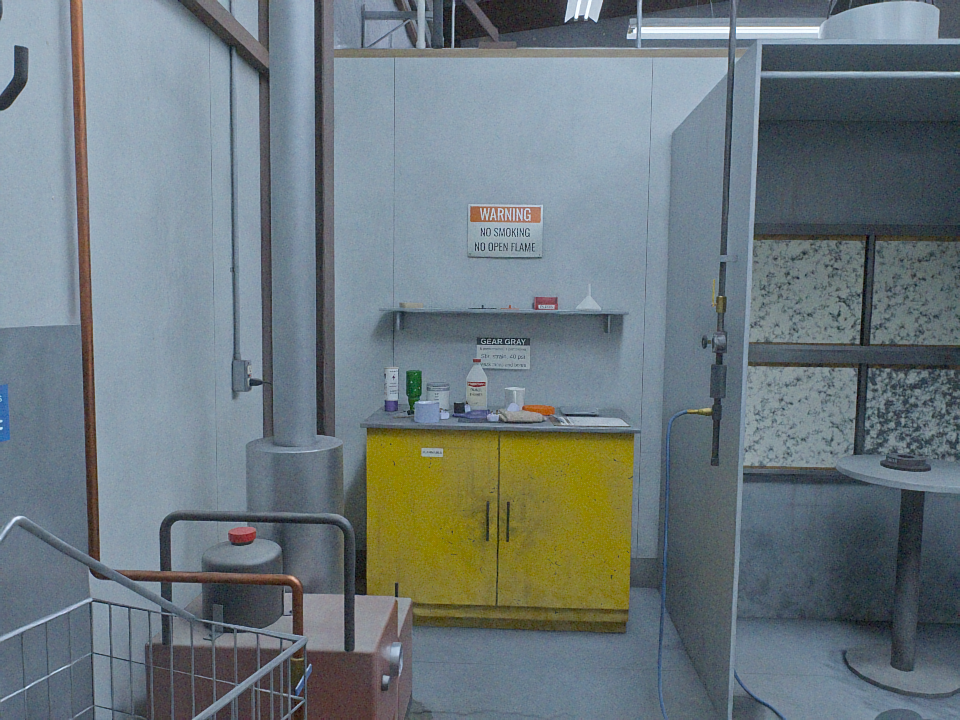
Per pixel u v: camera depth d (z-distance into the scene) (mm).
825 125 3172
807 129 3177
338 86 3558
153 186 1921
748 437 3293
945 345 3220
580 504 3101
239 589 1742
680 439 3212
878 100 2856
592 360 3616
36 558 1411
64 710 1507
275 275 2031
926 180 3173
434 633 3159
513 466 3100
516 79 3518
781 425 3282
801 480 3306
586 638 3132
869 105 2928
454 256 3603
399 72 3540
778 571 3346
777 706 2620
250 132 2605
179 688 1707
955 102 2869
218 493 2378
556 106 3521
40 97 1464
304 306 2041
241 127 2520
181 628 1775
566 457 3087
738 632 3209
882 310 3220
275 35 1972
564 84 3511
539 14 8488
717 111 2701
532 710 2573
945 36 8427
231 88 2408
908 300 3211
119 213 1760
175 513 1662
